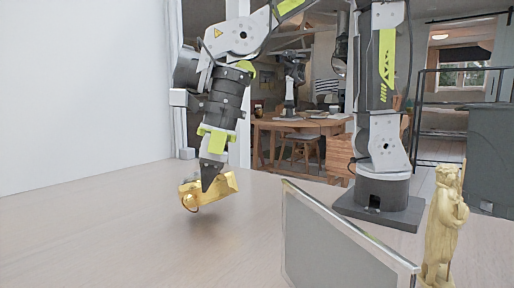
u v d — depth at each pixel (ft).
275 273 1.174
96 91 2.501
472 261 1.250
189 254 1.314
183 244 1.401
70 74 2.321
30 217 1.711
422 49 14.644
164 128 3.129
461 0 11.681
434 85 23.941
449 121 17.383
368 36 1.553
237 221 1.647
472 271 1.182
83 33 2.368
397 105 6.336
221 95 1.439
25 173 2.146
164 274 1.171
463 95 23.154
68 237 1.472
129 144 2.810
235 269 1.202
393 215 1.594
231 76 1.397
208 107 1.451
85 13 2.365
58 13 2.212
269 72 22.332
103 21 2.487
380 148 1.602
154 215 1.730
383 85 1.539
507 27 12.508
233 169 2.735
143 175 2.554
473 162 6.766
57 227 1.582
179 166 2.854
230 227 1.575
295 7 1.399
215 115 1.450
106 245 1.393
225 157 1.303
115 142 2.691
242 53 1.399
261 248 1.362
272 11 1.391
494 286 1.094
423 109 20.098
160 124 3.081
